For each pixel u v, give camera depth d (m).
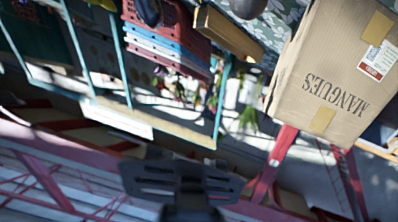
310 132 0.381
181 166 0.151
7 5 3.393
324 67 0.293
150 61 4.658
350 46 0.270
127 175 0.142
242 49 0.579
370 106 0.334
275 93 0.396
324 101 0.332
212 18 0.475
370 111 0.340
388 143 1.445
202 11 0.481
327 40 0.267
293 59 0.299
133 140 5.293
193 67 0.683
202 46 0.716
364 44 0.267
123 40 4.312
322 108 0.342
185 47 0.597
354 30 0.257
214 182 0.176
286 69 0.337
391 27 0.251
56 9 2.528
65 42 4.580
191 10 0.551
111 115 3.466
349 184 6.670
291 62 0.309
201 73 0.771
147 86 5.139
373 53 0.274
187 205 0.117
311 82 0.311
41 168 4.658
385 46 0.267
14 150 4.064
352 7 0.239
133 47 0.606
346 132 0.376
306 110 0.348
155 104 5.216
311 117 0.357
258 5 0.276
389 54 0.274
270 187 3.929
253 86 4.777
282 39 0.486
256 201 4.234
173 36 0.563
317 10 0.243
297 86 0.317
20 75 5.250
